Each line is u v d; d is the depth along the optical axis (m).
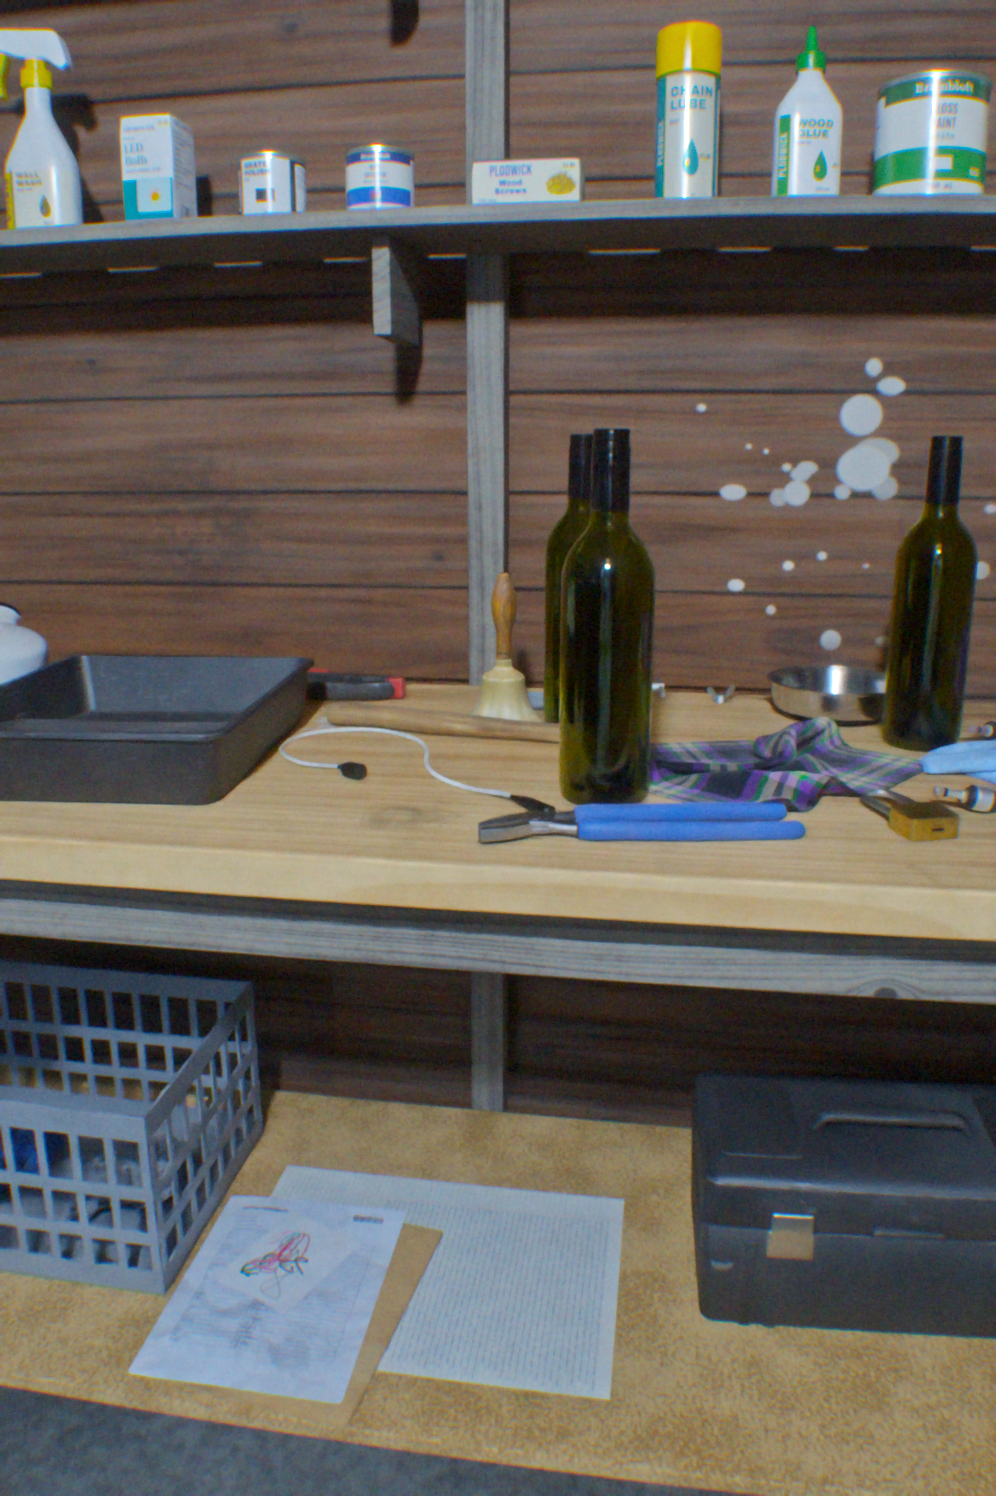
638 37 1.178
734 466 1.278
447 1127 1.433
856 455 1.253
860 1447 0.948
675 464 1.288
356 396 1.330
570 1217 1.259
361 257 1.239
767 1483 0.917
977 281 1.188
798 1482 0.915
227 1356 1.047
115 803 0.892
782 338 1.235
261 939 0.864
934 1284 1.053
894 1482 0.912
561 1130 1.426
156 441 1.380
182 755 0.869
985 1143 1.095
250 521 1.387
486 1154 1.376
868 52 1.146
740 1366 1.042
